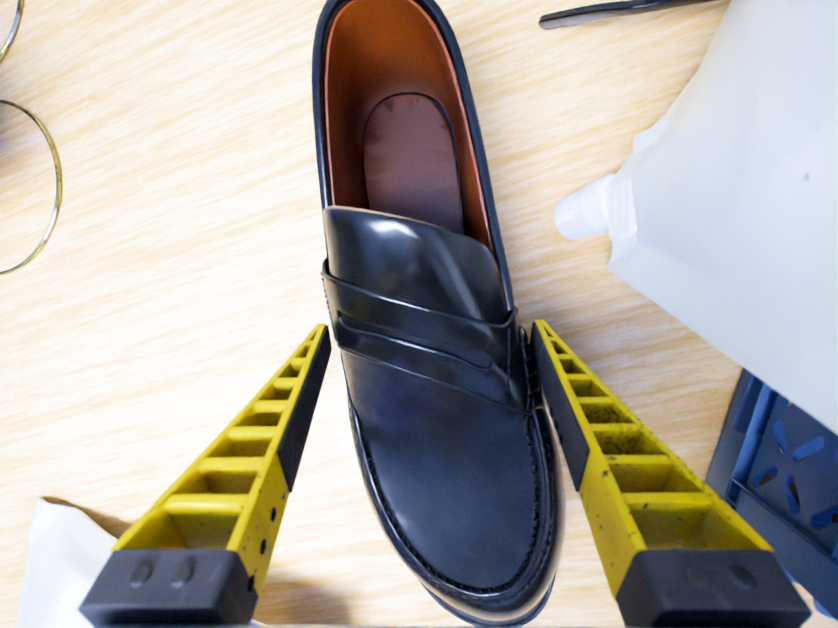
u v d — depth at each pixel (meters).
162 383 0.288
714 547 0.108
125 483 0.297
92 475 0.303
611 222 0.186
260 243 0.269
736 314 0.114
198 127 0.277
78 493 0.306
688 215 0.140
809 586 0.138
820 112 0.101
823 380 0.088
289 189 0.264
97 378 0.300
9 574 0.322
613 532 0.108
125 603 0.090
